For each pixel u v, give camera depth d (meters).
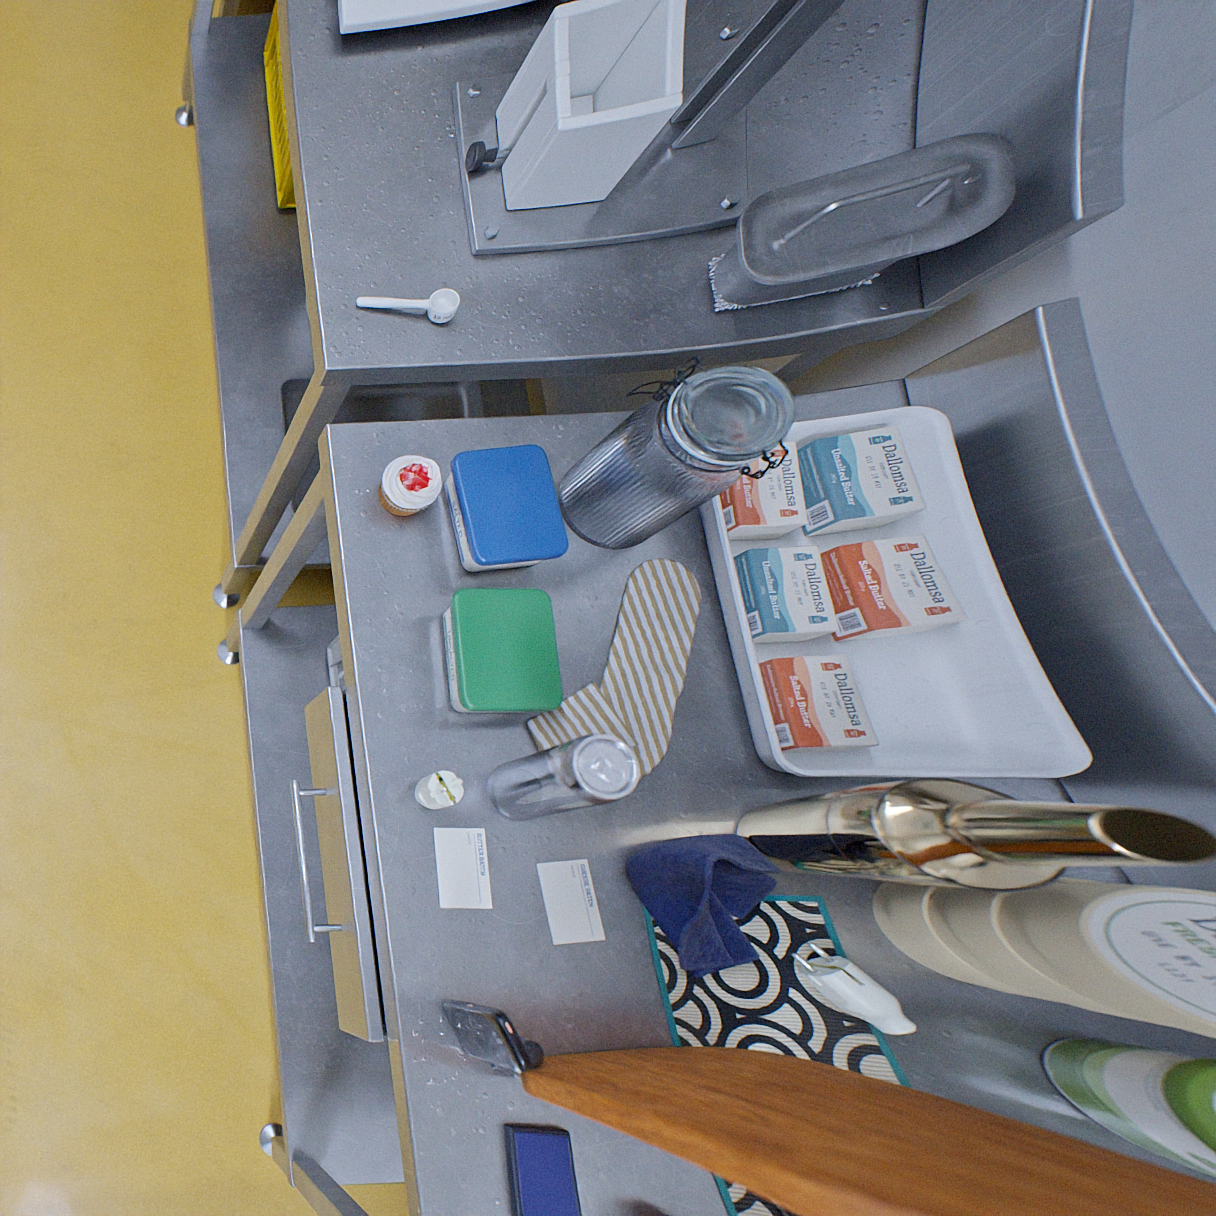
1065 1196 0.608
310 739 1.134
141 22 2.304
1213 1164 0.877
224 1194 1.665
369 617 1.026
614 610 1.027
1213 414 0.993
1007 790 0.980
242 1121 1.694
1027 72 1.068
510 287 1.104
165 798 1.838
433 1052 0.916
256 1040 1.728
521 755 0.988
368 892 1.089
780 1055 0.872
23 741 1.867
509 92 1.117
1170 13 1.082
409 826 0.970
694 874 0.895
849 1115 0.696
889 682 1.003
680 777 0.982
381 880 0.957
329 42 1.190
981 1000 0.934
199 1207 1.660
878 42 1.156
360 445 1.077
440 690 1.005
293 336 1.841
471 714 0.999
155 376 2.069
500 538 0.990
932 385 1.064
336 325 1.093
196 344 2.088
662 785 0.980
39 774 1.851
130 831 1.822
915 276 1.093
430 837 0.967
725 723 0.996
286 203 1.892
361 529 1.051
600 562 1.041
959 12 1.131
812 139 1.137
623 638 1.015
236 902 1.789
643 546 1.045
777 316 1.089
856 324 1.085
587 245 1.113
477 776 0.982
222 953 1.766
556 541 0.989
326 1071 1.509
